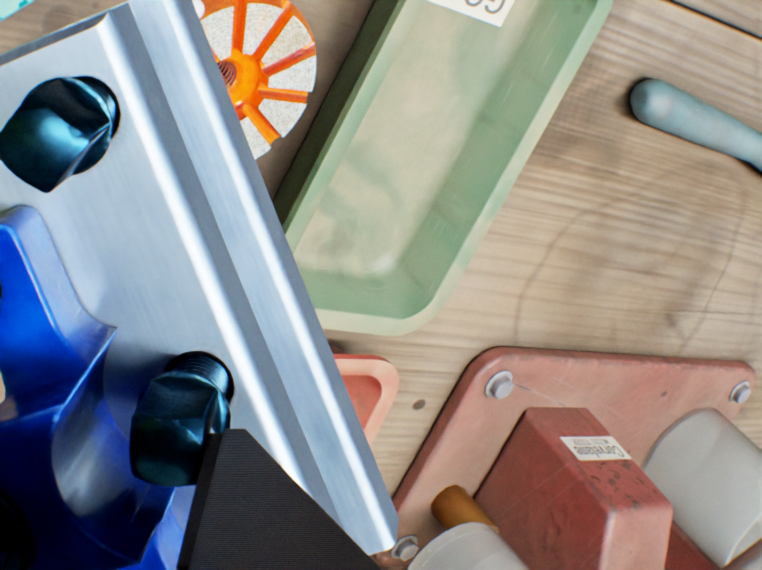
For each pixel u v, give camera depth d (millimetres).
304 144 592
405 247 663
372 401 679
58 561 160
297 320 218
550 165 702
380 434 753
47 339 168
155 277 177
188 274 177
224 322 178
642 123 724
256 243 215
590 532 749
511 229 714
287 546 138
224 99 214
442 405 770
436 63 611
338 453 224
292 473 184
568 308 784
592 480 758
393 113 614
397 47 550
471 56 620
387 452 767
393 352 718
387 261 665
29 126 151
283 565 135
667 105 689
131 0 205
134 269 177
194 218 176
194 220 176
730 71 742
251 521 143
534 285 753
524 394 787
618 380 836
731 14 714
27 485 157
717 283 861
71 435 165
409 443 773
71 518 159
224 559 136
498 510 801
